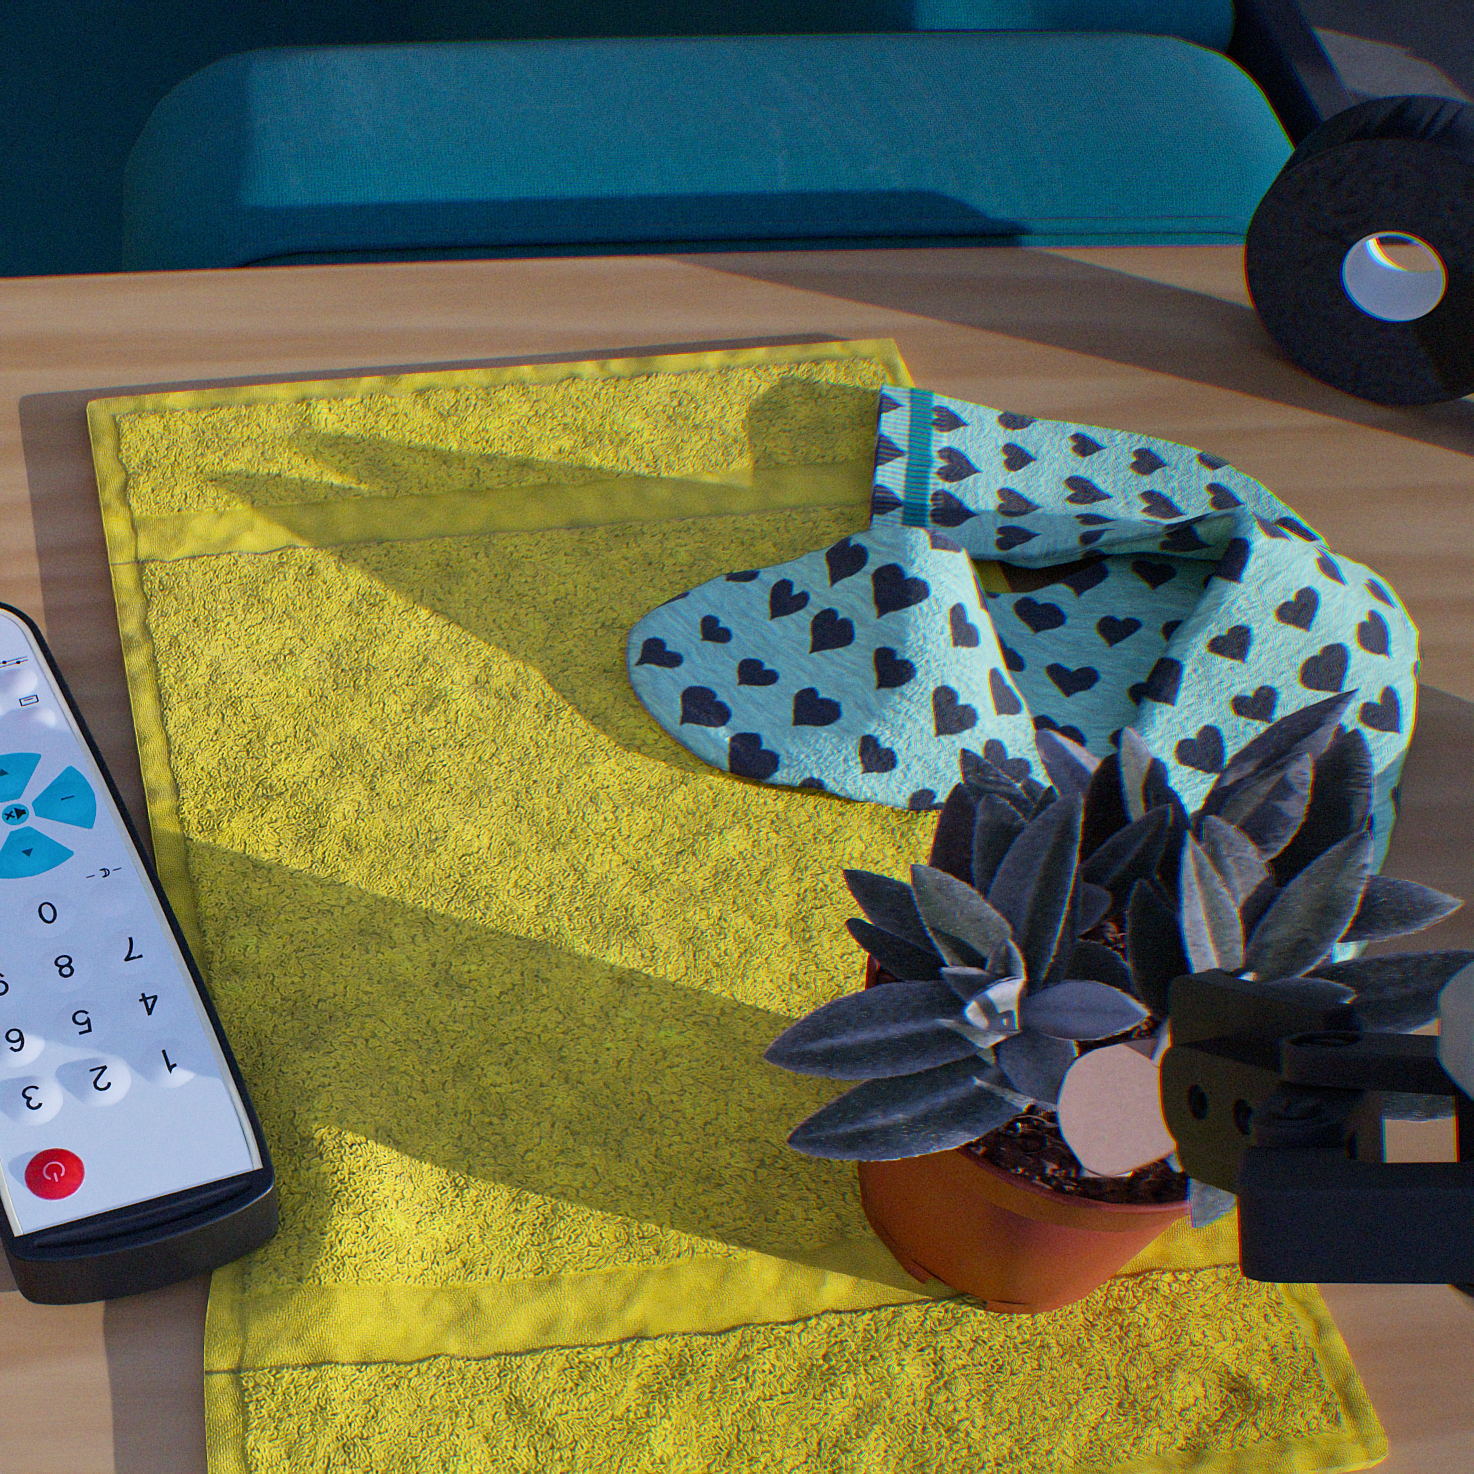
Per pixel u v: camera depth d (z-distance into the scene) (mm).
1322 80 883
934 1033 458
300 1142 548
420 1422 515
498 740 620
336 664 636
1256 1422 508
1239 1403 510
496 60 872
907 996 458
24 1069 546
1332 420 687
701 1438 511
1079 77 861
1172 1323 522
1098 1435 507
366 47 900
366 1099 556
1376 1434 505
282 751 620
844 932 583
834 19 967
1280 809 447
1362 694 601
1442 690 627
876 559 609
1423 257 728
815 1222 539
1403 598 646
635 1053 565
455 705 627
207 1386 521
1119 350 705
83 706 636
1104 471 667
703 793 608
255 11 2084
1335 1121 311
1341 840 448
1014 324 712
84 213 1929
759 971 577
